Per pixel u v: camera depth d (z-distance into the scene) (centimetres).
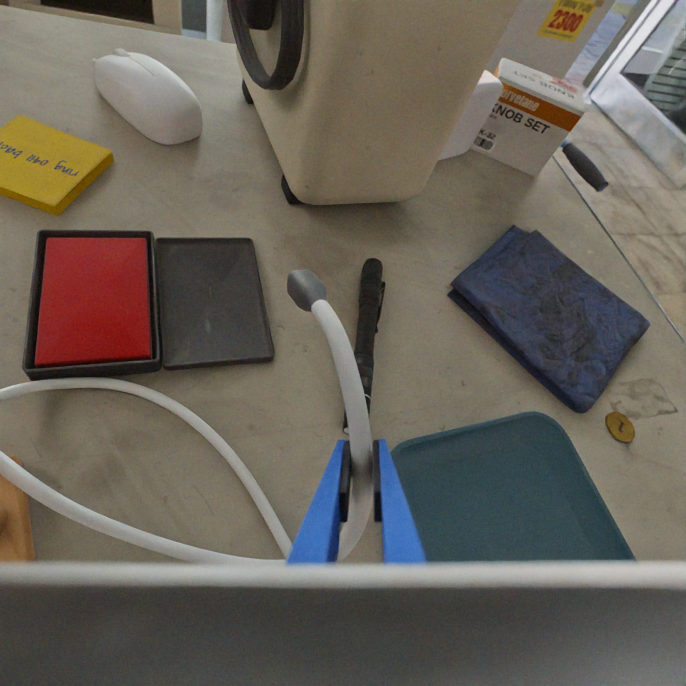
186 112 37.8
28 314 25.9
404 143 33.6
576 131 285.5
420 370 33.2
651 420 36.8
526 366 35.8
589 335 38.8
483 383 34.1
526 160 51.2
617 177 266.4
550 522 28.9
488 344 36.4
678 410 38.2
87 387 25.8
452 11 26.0
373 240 39.4
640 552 29.9
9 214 31.0
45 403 25.0
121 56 38.8
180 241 33.0
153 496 24.0
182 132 38.8
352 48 26.1
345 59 26.6
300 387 29.9
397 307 35.9
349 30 25.3
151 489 24.2
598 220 51.5
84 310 27.2
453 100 31.6
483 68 30.5
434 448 29.1
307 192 35.1
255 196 38.4
